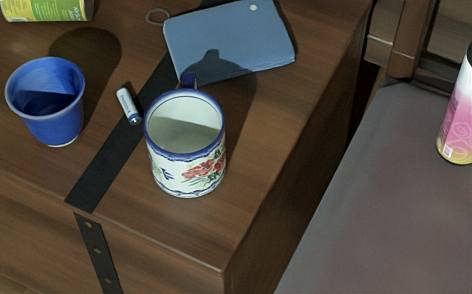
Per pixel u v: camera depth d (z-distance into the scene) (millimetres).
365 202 937
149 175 950
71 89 959
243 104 1001
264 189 939
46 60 936
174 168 881
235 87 1015
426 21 991
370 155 975
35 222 1067
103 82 1021
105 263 1059
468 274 889
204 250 900
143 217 922
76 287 1215
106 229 966
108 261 1047
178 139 967
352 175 968
